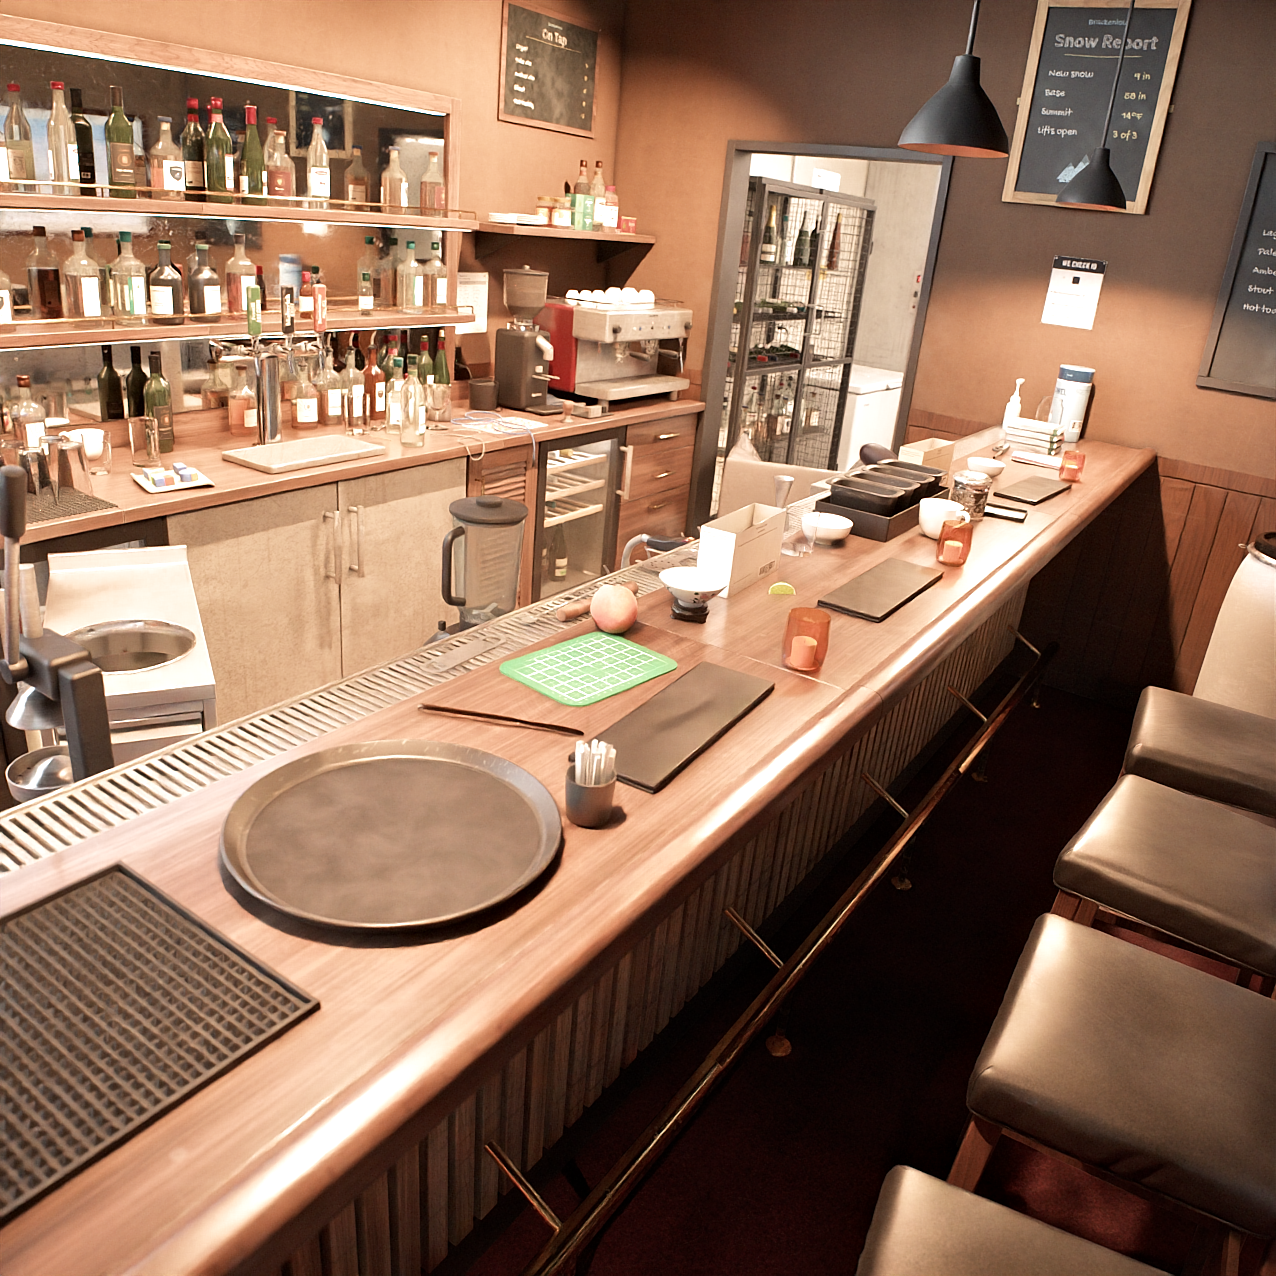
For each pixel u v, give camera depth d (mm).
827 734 1354
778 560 2031
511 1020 831
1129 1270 995
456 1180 1558
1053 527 2519
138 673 1948
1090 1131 1194
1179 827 1832
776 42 4227
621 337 4340
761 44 4265
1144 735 2201
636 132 4710
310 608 3219
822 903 2777
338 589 3298
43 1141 677
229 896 952
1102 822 1831
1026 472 3225
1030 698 4202
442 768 1200
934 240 4090
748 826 1159
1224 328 3600
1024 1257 998
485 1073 809
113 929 889
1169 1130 1173
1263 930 1574
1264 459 3653
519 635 1617
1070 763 3684
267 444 3265
